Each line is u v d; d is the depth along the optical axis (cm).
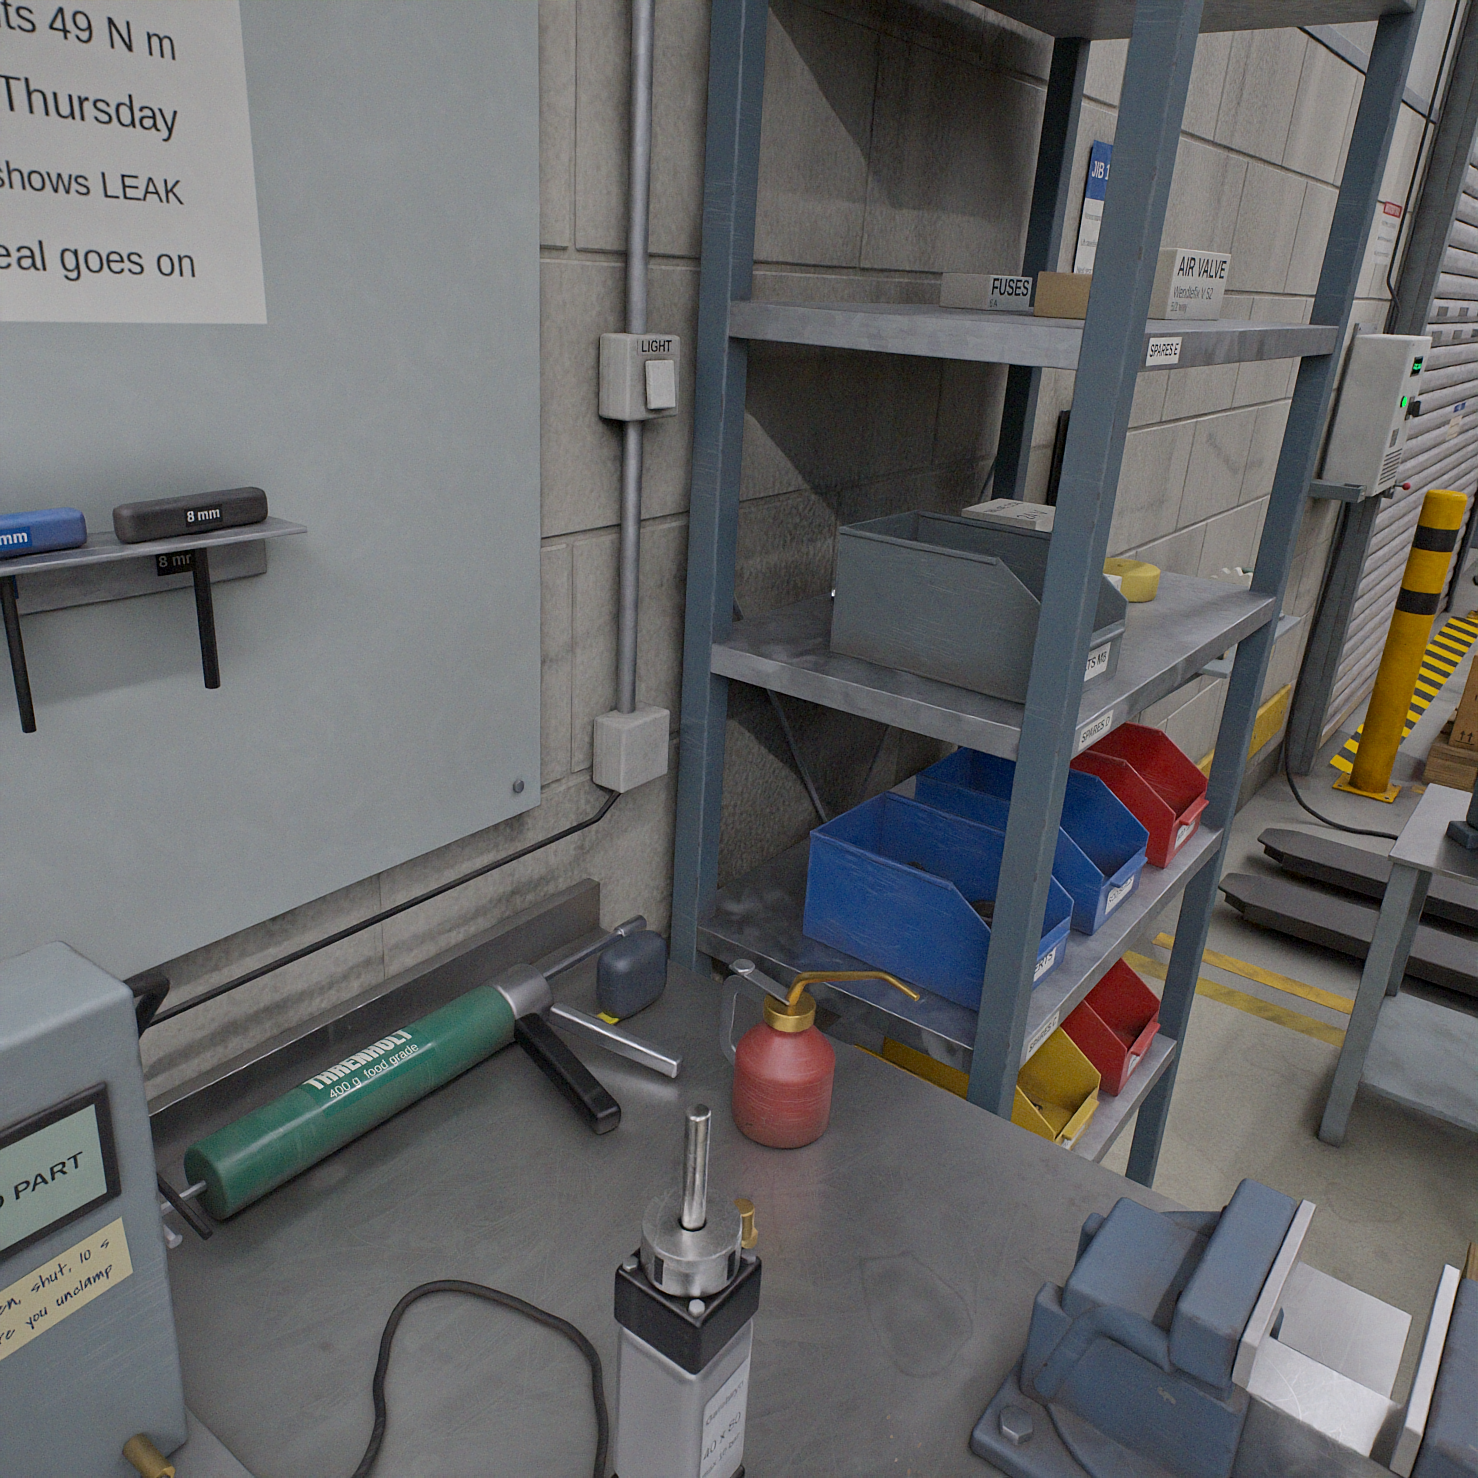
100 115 66.4
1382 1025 247.3
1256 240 244.0
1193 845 156.8
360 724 91.0
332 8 75.3
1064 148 153.1
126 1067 57.1
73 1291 58.0
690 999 110.4
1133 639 129.3
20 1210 54.3
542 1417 70.3
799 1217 85.9
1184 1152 230.5
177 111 69.5
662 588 119.5
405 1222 83.5
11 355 65.9
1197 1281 63.0
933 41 133.7
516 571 99.9
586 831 119.8
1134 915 138.4
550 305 98.4
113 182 67.8
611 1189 87.4
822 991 122.0
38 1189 54.7
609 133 98.8
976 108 144.1
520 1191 86.8
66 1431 59.9
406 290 84.5
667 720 118.3
